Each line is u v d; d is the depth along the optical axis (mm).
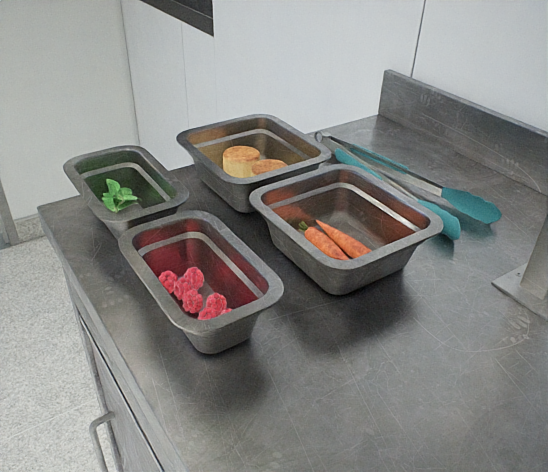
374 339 521
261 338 519
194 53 1559
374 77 977
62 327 1801
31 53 1851
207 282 581
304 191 652
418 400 463
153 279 488
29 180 2074
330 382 477
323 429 438
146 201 694
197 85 1609
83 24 1896
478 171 803
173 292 570
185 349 506
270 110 1309
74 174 644
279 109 1274
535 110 738
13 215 2109
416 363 497
